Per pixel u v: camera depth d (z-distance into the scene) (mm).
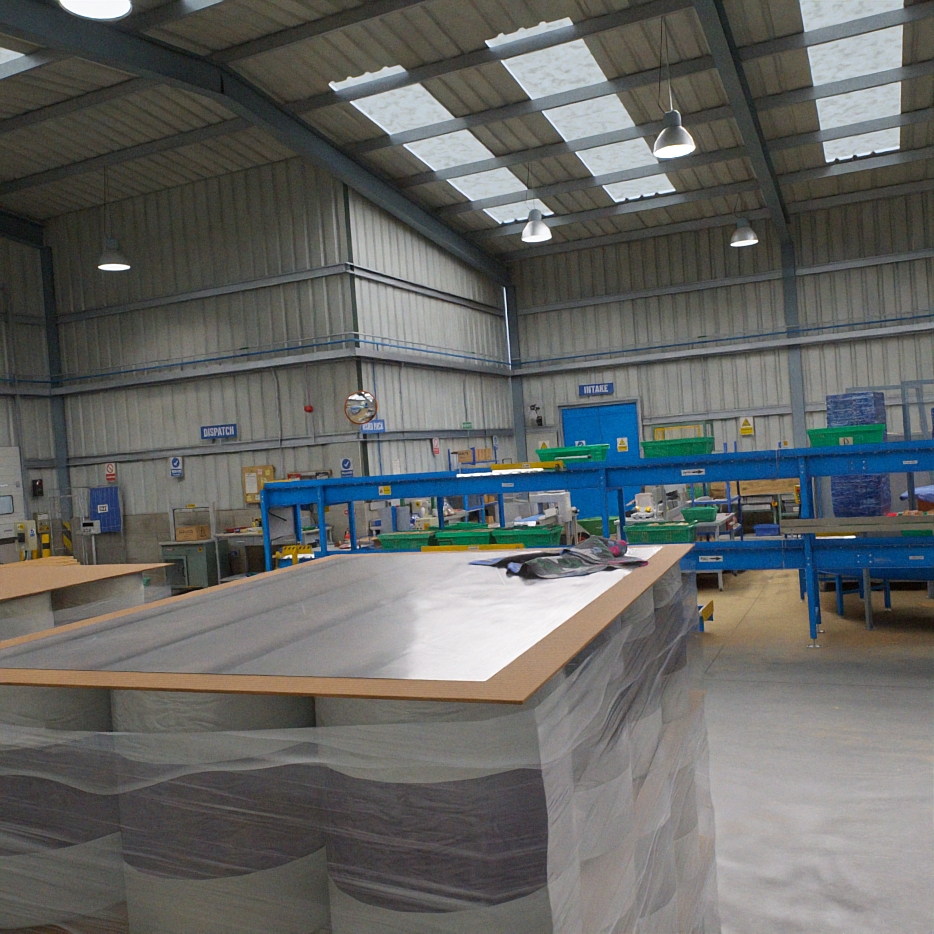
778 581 10808
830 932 3240
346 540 12791
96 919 1038
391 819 831
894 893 3475
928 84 11475
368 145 12600
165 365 14126
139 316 14480
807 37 10180
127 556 14741
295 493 9631
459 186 14413
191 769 888
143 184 14003
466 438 16234
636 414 17265
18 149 12654
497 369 17320
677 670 1615
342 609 1298
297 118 11576
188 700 924
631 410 17294
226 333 13768
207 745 926
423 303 15043
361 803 848
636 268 17118
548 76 11103
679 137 9362
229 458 13888
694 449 7907
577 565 1553
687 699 1647
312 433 13130
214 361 13889
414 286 14737
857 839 3950
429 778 822
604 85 11171
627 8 9683
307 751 971
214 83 10204
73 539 15235
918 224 15103
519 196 14556
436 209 15184
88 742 1051
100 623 1334
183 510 14317
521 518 12779
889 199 15292
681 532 8130
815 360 15870
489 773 830
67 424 15254
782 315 16065
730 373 16484
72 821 1039
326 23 9675
